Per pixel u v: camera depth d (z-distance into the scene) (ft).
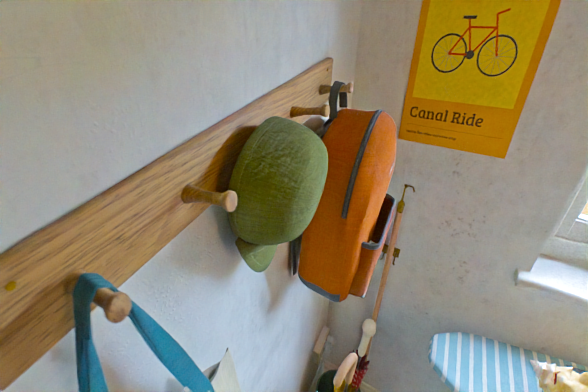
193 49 1.167
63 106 0.808
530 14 2.293
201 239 1.498
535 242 2.942
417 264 3.766
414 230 3.594
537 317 3.233
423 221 3.485
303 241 2.459
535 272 3.073
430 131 3.024
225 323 1.925
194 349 1.671
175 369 1.154
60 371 0.979
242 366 2.337
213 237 1.586
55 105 0.791
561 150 2.540
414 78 2.911
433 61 2.767
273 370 3.091
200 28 1.173
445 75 2.762
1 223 0.745
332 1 2.250
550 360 3.066
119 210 0.966
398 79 2.999
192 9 1.117
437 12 2.599
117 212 0.961
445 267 3.575
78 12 0.787
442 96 2.846
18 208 0.770
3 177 0.727
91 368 0.823
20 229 0.785
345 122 2.128
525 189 2.802
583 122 2.389
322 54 2.314
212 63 1.278
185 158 1.177
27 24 0.699
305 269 2.540
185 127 1.227
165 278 1.329
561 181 2.628
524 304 3.251
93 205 0.895
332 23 2.349
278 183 1.283
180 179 1.180
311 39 2.080
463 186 3.088
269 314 2.601
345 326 4.992
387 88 3.092
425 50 2.764
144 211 1.057
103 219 0.922
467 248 3.335
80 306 0.799
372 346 4.842
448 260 3.517
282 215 1.319
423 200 3.381
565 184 2.622
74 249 0.861
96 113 0.892
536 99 2.491
